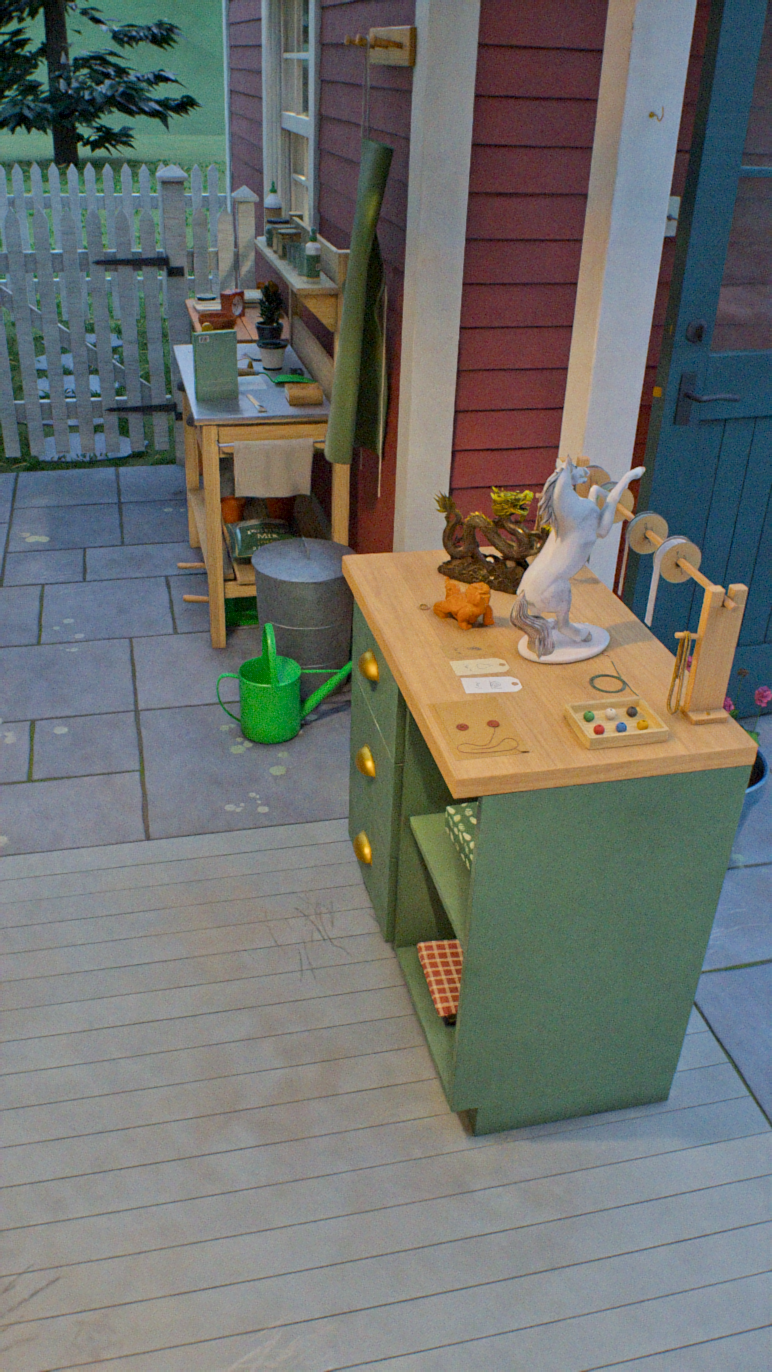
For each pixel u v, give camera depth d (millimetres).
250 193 4587
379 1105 2036
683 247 2489
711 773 1672
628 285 2154
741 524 2927
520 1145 1968
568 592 1836
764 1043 2191
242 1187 1877
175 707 3246
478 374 2738
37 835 2696
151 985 2279
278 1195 1865
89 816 2770
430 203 2489
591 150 2530
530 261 2625
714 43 2280
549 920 1748
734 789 1699
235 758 3017
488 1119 1964
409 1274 1748
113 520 4482
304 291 3059
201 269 4693
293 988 2285
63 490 4763
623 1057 1965
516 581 2101
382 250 2910
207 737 3102
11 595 3851
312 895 2539
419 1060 2131
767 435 2815
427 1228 1820
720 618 1645
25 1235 1782
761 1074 2123
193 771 2956
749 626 3116
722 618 1646
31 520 4455
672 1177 1918
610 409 2277
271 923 2454
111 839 2692
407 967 2212
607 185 2076
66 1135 1953
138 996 2250
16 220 4433
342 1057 2132
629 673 1847
